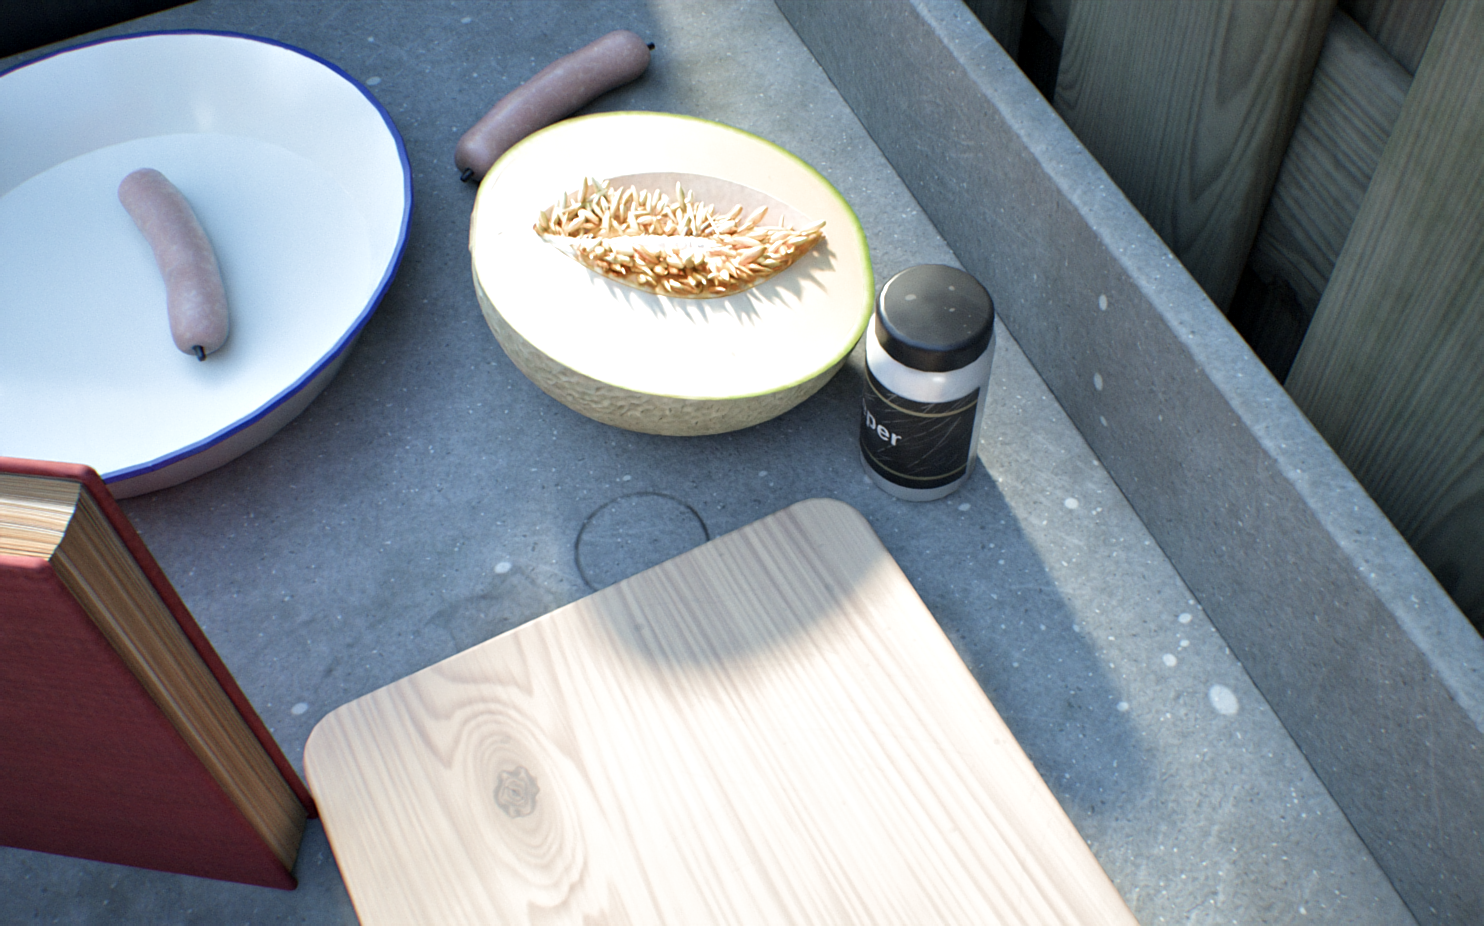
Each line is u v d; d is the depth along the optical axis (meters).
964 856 0.473
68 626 0.339
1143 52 0.592
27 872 0.492
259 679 0.534
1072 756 0.511
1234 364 0.485
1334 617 0.461
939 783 0.488
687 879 0.470
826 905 0.464
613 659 0.517
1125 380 0.540
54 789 0.437
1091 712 0.521
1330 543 0.450
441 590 0.555
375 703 0.508
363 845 0.478
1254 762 0.508
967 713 0.502
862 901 0.465
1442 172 0.455
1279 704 0.513
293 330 0.626
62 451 0.590
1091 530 0.566
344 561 0.563
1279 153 0.549
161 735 0.387
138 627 0.368
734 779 0.490
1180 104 0.580
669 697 0.508
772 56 0.732
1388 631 0.436
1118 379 0.545
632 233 0.564
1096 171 0.539
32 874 0.491
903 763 0.492
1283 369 0.632
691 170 0.590
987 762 0.492
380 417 0.604
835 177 0.681
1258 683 0.522
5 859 0.494
